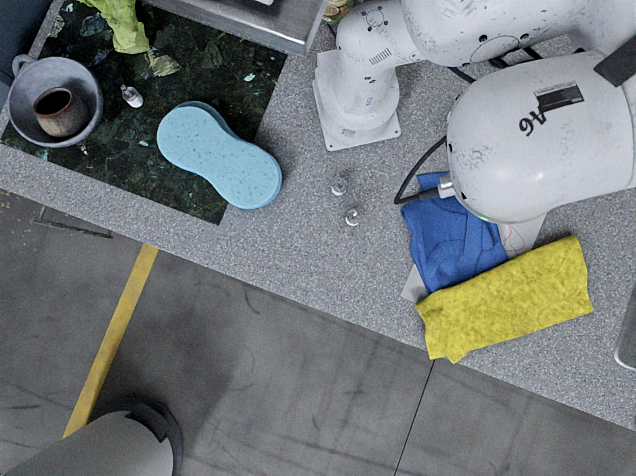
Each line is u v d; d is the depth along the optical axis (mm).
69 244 1713
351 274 791
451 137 252
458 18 250
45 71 782
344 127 740
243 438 1640
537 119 219
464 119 238
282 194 805
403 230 798
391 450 1634
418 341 779
